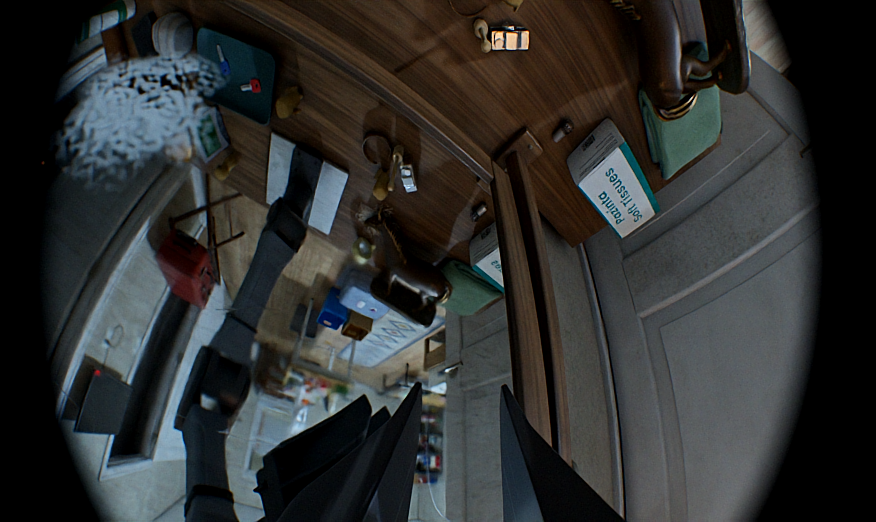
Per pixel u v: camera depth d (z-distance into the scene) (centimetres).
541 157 43.7
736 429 21.7
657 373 44.9
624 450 44.4
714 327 33.8
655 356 46.9
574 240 59.9
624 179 35.4
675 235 48.9
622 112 33.0
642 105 30.3
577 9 24.0
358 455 6.1
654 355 47.2
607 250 70.0
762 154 25.9
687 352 38.7
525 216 34.3
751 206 28.6
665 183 40.7
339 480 5.1
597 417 43.0
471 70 33.9
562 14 25.1
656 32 17.4
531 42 29.1
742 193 31.2
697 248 42.1
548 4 24.6
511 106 37.3
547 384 22.5
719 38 13.8
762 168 25.7
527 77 33.2
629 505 36.4
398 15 28.6
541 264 29.4
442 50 32.1
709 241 39.1
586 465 34.0
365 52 32.9
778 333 18.4
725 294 32.8
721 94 36.8
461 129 41.9
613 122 34.9
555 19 25.9
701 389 32.6
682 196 48.6
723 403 26.6
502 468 8.1
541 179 47.5
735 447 20.4
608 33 24.9
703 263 39.8
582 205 50.7
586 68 29.7
